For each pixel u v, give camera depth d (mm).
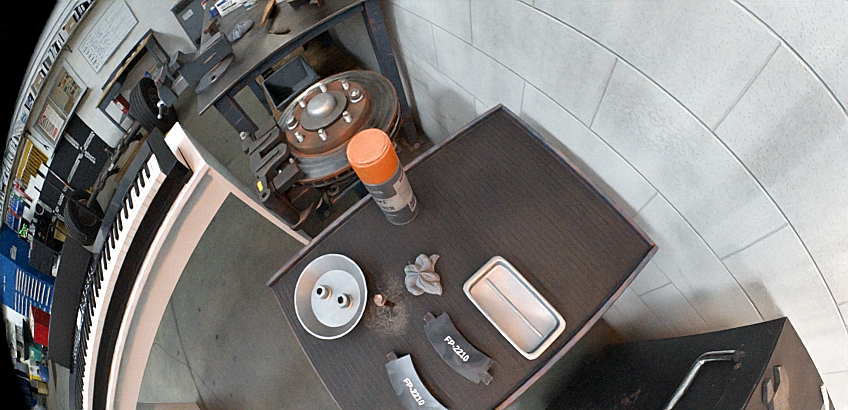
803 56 163
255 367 1162
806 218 277
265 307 1274
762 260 400
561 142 728
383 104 605
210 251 1384
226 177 648
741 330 386
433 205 563
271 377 1150
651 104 437
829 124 178
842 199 201
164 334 1174
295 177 523
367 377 454
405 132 1465
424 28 829
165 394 1025
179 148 550
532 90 674
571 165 578
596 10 384
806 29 136
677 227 569
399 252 532
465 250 532
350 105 579
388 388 449
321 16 707
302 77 1529
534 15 491
